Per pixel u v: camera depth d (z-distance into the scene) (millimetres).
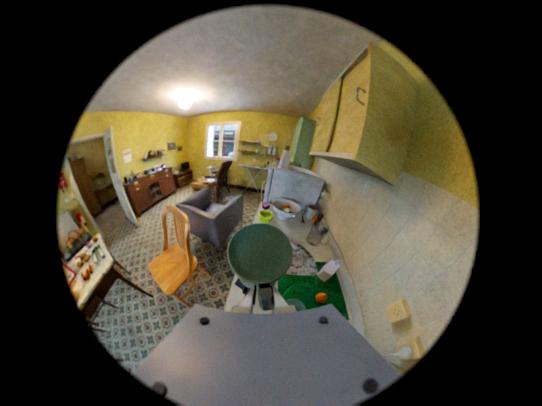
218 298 874
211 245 1464
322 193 857
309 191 962
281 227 760
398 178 217
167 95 597
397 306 93
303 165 1408
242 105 1695
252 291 100
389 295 157
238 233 143
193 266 742
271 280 104
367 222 396
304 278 446
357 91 125
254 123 2307
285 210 745
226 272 1172
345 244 533
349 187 578
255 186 3137
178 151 2433
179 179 2667
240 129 2423
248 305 73
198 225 1031
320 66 317
